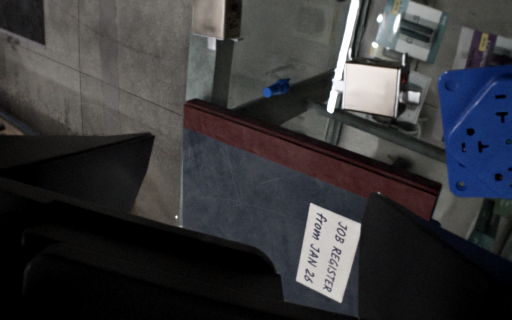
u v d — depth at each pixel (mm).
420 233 95
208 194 543
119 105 2112
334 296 482
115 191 106
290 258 501
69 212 51
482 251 85
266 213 498
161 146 2030
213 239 53
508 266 78
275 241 505
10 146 70
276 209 487
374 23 623
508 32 714
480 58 552
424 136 881
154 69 1880
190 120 516
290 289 519
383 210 119
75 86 2287
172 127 1941
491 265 75
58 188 73
